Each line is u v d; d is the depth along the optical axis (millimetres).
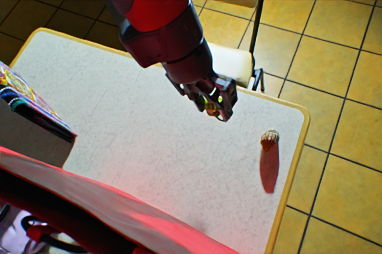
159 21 310
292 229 1177
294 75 1432
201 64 380
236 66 975
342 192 1206
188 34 338
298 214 1195
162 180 555
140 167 570
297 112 573
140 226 196
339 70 1413
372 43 1445
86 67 676
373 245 1124
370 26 1482
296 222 1185
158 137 589
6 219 517
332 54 1449
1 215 518
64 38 717
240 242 499
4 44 1737
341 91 1371
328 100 1363
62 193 175
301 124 563
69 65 684
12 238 498
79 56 690
